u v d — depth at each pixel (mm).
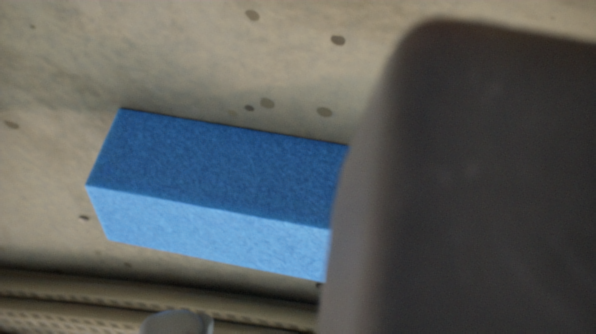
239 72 255
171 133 273
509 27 52
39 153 309
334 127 262
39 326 366
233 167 265
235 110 268
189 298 337
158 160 268
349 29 233
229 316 334
